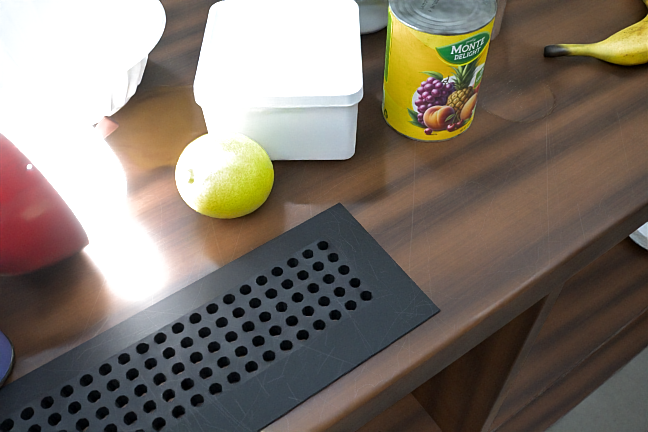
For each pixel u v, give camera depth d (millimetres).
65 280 424
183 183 412
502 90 537
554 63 559
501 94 534
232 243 441
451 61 438
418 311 399
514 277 419
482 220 450
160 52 579
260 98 429
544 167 480
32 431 352
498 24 559
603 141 497
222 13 501
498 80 545
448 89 458
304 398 367
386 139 502
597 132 503
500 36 585
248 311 393
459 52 434
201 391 361
